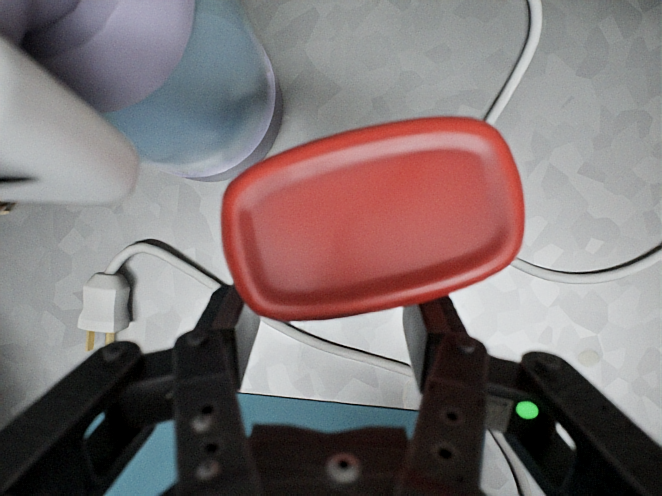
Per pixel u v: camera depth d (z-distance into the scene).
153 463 0.285
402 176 0.105
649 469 0.075
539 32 0.250
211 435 0.074
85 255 0.278
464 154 0.103
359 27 0.260
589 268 0.266
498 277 0.269
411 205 0.105
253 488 0.062
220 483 0.063
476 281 0.106
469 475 0.067
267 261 0.107
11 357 0.285
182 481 0.066
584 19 0.254
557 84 0.258
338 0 0.259
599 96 0.258
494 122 0.256
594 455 0.080
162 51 0.128
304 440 0.081
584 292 0.267
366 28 0.259
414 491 0.062
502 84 0.259
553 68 0.257
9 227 0.278
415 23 0.258
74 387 0.091
